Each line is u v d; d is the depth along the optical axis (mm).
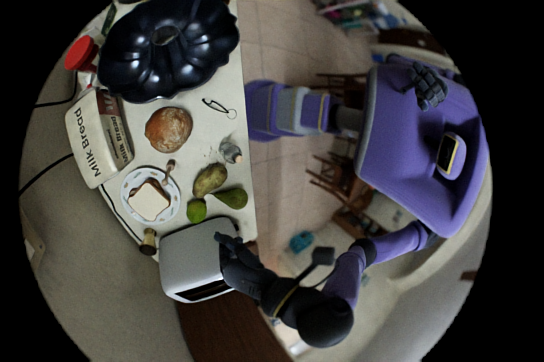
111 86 78
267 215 1840
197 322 292
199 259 277
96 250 130
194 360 161
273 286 138
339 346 824
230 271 168
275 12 475
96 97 66
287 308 114
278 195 1738
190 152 283
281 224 2129
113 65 66
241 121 301
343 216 3290
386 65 127
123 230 267
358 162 331
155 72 143
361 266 199
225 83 234
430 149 120
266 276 155
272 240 2269
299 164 1637
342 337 59
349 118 404
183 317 298
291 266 2381
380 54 908
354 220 2851
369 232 2651
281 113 658
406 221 2526
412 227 210
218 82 226
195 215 309
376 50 903
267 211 1796
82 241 96
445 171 74
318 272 2168
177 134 204
